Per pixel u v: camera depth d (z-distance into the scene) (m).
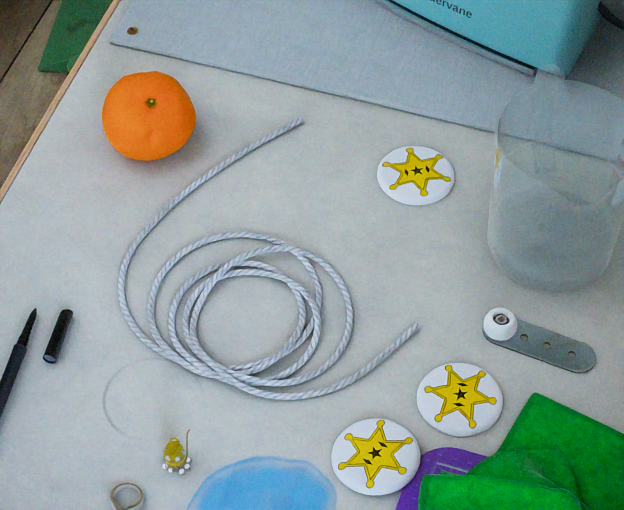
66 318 1.041
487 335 1.043
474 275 1.078
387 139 1.158
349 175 1.135
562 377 1.025
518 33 1.174
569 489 0.957
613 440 0.991
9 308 1.057
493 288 1.071
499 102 1.176
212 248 1.091
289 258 1.086
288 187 1.127
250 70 1.196
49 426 0.997
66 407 1.007
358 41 1.217
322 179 1.132
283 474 0.976
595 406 1.010
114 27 1.233
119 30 1.223
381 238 1.098
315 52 1.209
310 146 1.153
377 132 1.162
